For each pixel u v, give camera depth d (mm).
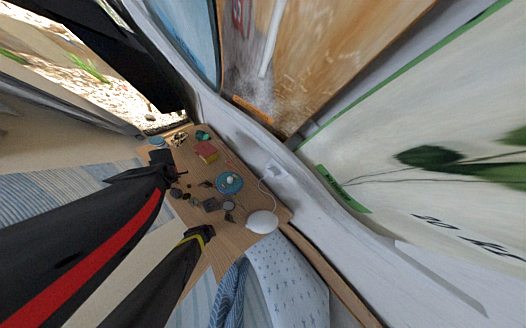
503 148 91
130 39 373
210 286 630
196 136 533
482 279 194
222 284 629
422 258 217
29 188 972
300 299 636
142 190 134
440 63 87
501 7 82
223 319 586
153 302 127
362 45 94
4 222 902
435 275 129
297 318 613
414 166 104
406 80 91
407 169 107
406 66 91
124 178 160
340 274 576
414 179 109
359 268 390
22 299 81
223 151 569
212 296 624
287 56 119
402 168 107
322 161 158
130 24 585
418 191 112
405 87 92
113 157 1127
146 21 233
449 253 133
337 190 158
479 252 123
